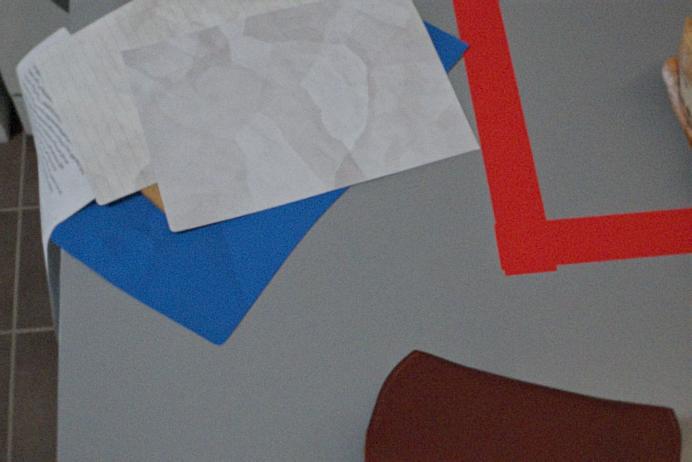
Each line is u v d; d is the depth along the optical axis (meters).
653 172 0.798
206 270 0.763
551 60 0.844
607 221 0.779
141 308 0.751
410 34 0.852
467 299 0.753
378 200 0.788
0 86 1.700
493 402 0.684
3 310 1.594
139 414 0.716
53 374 1.548
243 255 0.768
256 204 0.785
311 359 0.733
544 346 0.736
